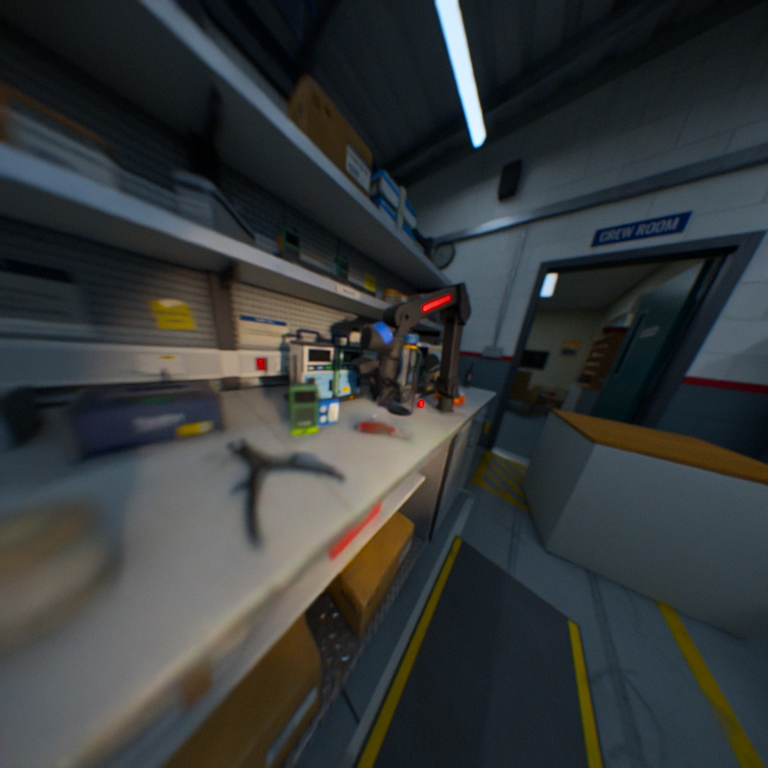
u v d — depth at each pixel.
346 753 0.498
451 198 2.140
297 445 0.379
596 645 0.751
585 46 1.276
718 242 1.170
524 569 0.993
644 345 1.682
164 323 0.525
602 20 1.193
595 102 1.409
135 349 0.471
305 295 0.718
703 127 1.160
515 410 4.155
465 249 2.115
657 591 0.917
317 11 1.313
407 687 0.603
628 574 0.955
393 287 1.224
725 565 0.800
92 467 0.266
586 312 4.409
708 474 0.772
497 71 1.466
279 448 0.362
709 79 1.129
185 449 0.327
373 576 0.612
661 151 1.261
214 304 0.566
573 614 0.836
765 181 1.066
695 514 0.810
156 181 0.459
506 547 1.098
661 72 1.225
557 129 1.550
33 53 0.333
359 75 1.603
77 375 0.418
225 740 0.321
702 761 0.546
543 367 4.999
